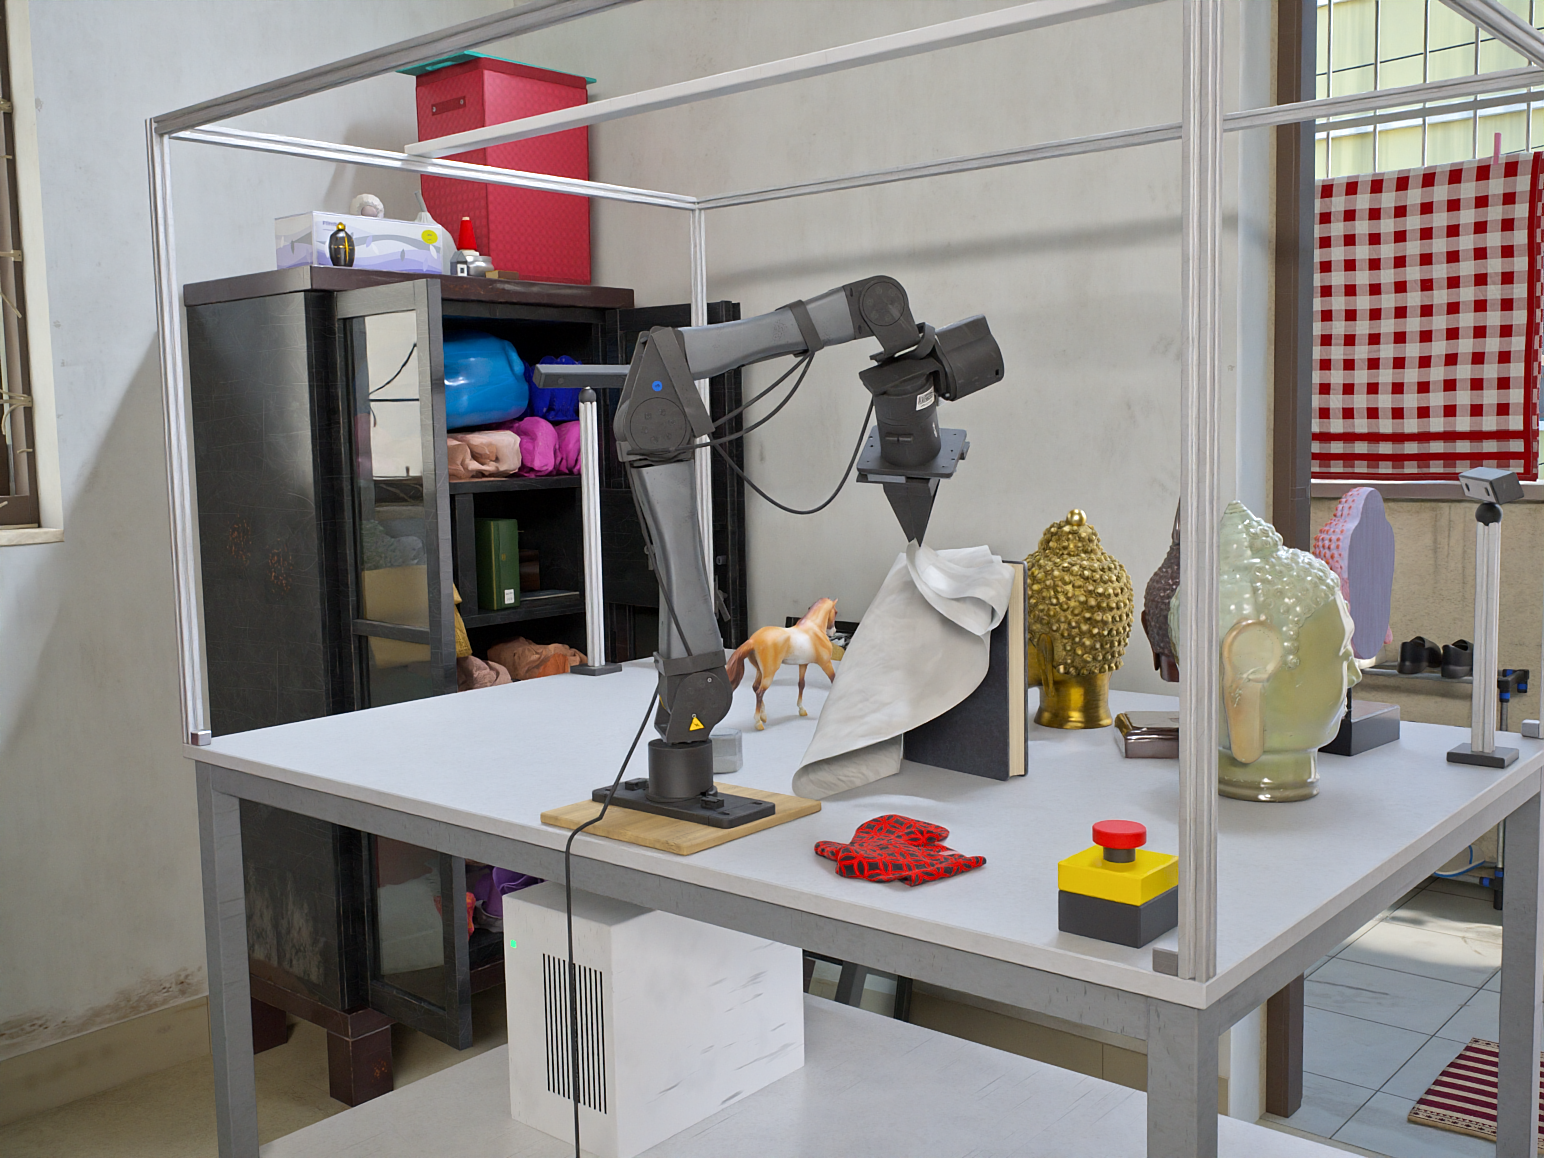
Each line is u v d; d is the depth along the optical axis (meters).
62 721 2.643
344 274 2.530
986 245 2.583
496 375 2.902
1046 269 2.511
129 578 2.723
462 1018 2.437
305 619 2.592
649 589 2.884
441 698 2.188
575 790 1.610
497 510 3.332
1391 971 3.163
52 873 2.643
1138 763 1.679
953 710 1.655
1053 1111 2.056
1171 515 2.402
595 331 3.022
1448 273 3.519
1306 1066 2.710
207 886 1.915
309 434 2.534
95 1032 2.707
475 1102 2.122
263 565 2.667
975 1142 1.972
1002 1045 2.697
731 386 2.853
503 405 2.928
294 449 2.568
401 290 2.369
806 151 2.821
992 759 1.618
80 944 2.686
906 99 2.664
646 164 3.097
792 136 2.840
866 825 1.415
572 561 3.213
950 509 2.679
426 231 2.747
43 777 2.623
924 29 1.544
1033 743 1.795
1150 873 1.097
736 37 2.909
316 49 2.958
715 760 1.670
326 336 2.544
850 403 2.805
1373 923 3.463
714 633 1.449
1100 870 1.105
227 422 2.704
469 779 1.672
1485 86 1.738
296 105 2.931
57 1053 2.656
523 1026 2.033
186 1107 2.646
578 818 1.452
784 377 1.434
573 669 2.384
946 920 1.163
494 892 2.919
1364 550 1.703
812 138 2.809
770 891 1.271
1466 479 1.669
